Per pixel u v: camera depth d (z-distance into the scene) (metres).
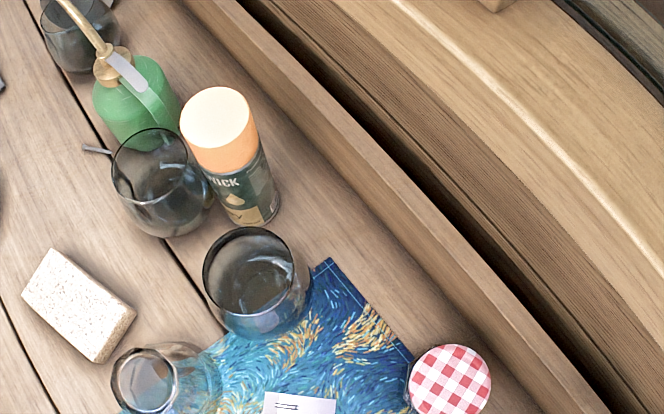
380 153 0.421
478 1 0.214
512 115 0.197
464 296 0.423
